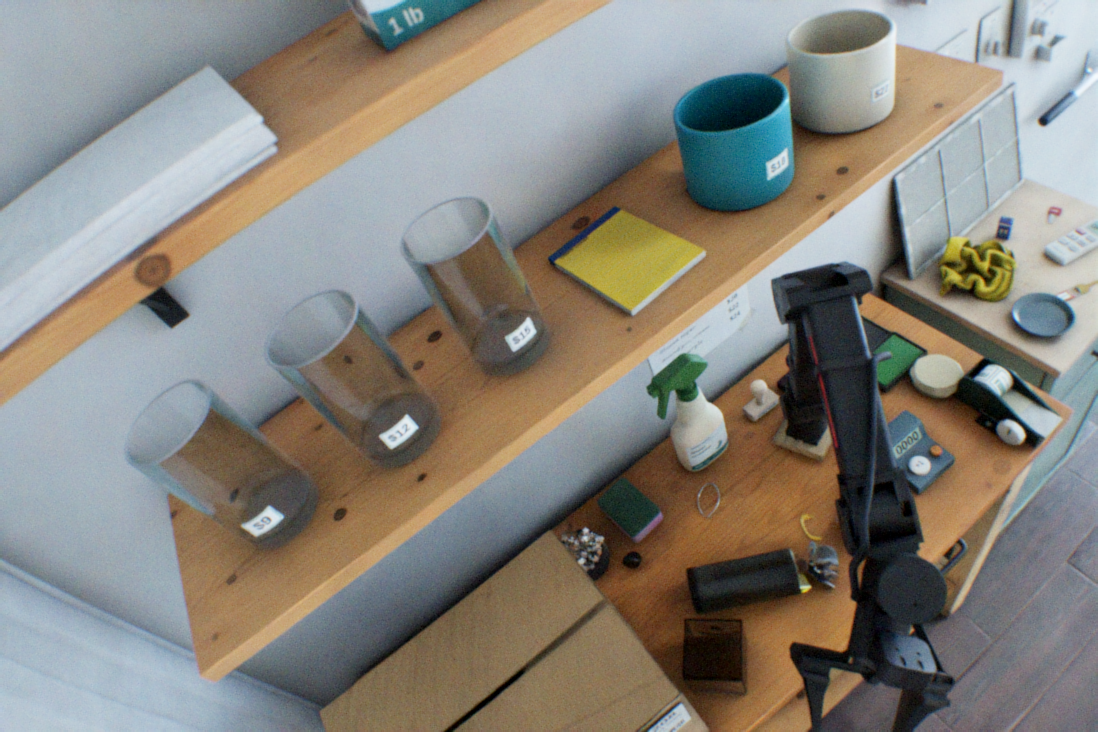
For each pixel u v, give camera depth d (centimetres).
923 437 94.2
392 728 68.6
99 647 64.9
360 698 72.5
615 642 67.7
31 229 34.7
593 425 101.2
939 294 117.8
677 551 98.5
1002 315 110.4
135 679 67.6
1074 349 101.5
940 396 99.2
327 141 33.6
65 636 61.4
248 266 58.9
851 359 63.3
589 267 65.4
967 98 65.3
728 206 64.3
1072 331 103.6
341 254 63.4
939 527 87.9
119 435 60.2
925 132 64.0
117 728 59.1
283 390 68.0
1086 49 127.6
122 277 31.3
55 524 60.9
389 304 69.5
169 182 32.1
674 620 91.9
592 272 64.8
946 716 142.8
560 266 67.2
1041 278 112.4
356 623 95.8
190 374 61.3
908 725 60.1
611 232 68.0
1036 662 142.8
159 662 72.9
